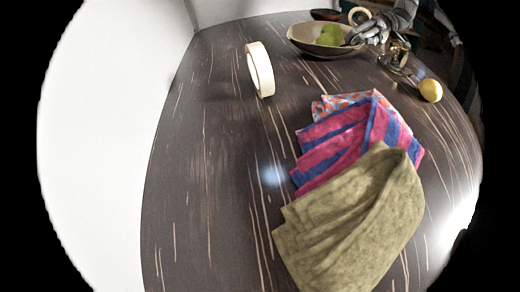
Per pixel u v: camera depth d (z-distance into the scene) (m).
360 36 0.293
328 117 0.220
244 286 0.153
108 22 0.166
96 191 0.145
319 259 0.139
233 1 0.700
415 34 0.941
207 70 0.452
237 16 0.778
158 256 0.180
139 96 0.287
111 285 0.087
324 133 0.212
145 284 0.149
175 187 0.246
